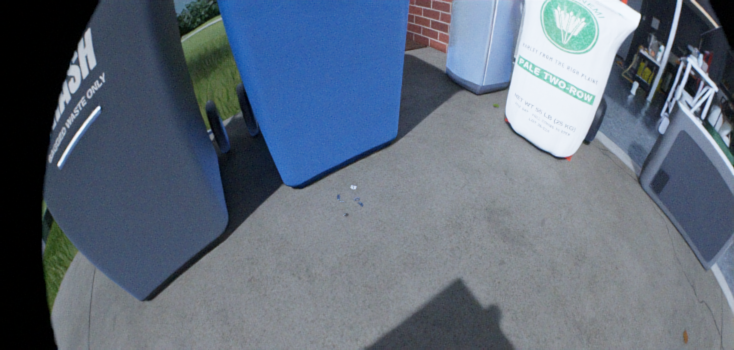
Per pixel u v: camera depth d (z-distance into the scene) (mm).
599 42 554
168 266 533
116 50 160
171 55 374
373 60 644
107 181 271
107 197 284
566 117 795
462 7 990
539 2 638
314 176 798
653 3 2560
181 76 477
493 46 1058
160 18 267
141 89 263
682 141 593
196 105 665
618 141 1157
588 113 749
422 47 1791
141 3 158
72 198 173
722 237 456
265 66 467
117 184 301
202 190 535
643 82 1942
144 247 435
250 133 938
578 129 805
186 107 486
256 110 546
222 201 678
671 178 712
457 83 1309
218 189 676
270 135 610
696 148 526
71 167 149
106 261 326
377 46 619
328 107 662
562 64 701
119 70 192
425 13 1628
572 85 715
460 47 1141
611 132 1214
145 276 469
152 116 318
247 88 493
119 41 156
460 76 1252
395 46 651
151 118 318
